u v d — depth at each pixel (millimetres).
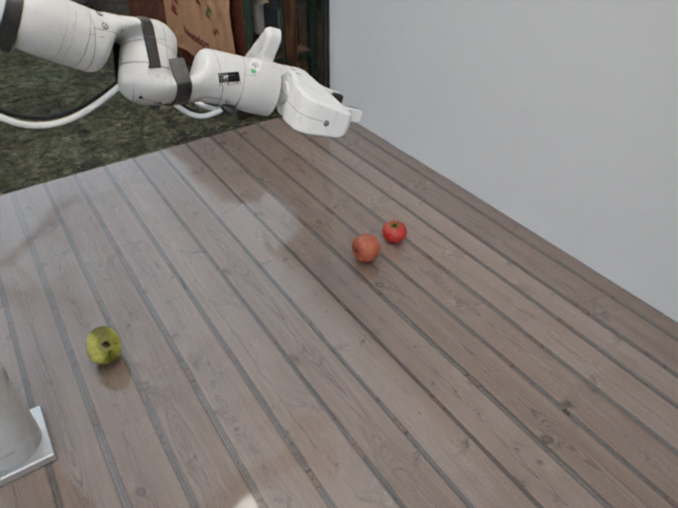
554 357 1006
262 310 1108
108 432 886
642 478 818
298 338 1047
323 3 1681
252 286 1165
